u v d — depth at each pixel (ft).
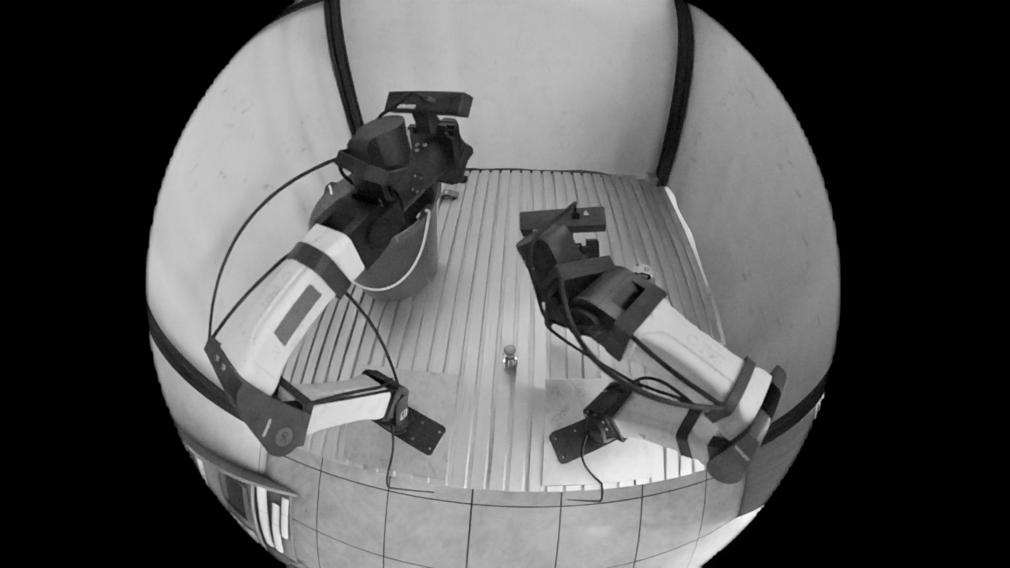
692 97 2.315
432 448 1.817
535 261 1.227
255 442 3.961
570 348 2.256
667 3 1.473
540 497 3.944
